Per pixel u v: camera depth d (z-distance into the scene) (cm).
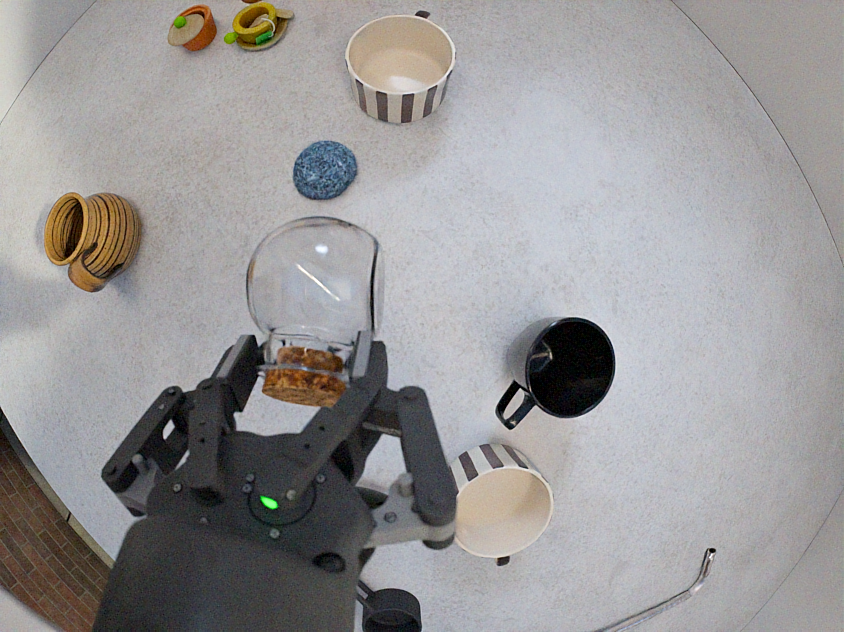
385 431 16.1
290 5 36.8
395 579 42.1
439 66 37.5
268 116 37.9
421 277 40.1
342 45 37.8
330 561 9.9
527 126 39.7
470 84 39.0
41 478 111.1
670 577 45.3
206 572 6.9
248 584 7.1
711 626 47.9
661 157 40.9
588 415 42.1
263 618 6.7
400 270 39.9
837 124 28.7
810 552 47.8
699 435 43.6
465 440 41.4
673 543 44.7
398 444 41.0
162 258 38.1
